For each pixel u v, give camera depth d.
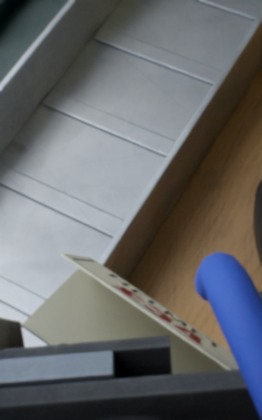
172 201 0.433
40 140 0.468
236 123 0.470
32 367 0.182
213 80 0.480
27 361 0.184
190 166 0.438
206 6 0.518
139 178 0.448
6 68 0.506
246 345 0.089
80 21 0.486
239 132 0.466
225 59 0.492
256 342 0.089
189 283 0.415
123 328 0.311
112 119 0.470
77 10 0.477
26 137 0.470
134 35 0.508
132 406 0.172
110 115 0.471
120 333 0.309
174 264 0.422
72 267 0.421
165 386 0.173
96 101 0.481
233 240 0.427
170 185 0.418
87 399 0.171
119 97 0.481
